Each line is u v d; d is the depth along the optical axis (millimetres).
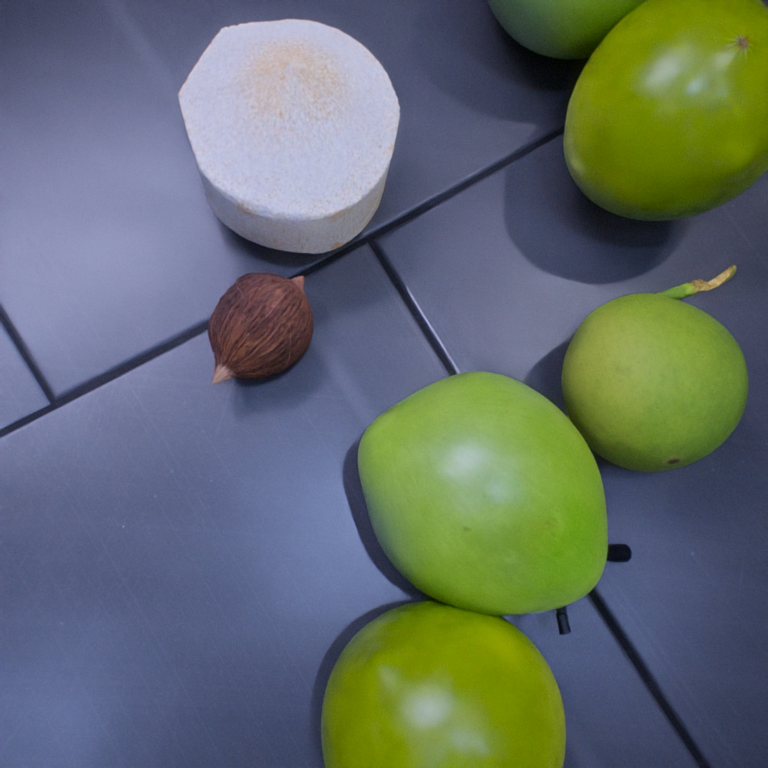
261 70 564
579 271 732
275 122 567
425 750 485
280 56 560
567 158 675
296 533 663
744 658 680
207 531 656
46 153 703
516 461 518
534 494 515
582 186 674
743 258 750
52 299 679
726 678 676
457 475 518
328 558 662
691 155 599
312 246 657
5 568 637
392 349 702
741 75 582
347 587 659
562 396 708
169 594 645
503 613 561
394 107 622
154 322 684
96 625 635
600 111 616
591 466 556
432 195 732
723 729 668
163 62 729
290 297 627
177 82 727
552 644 667
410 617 551
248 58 579
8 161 698
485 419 532
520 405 544
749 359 732
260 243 658
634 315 598
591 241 739
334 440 681
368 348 700
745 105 586
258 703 636
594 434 620
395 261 716
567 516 526
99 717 624
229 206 614
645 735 662
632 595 681
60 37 723
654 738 662
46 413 663
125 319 682
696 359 581
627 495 697
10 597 634
